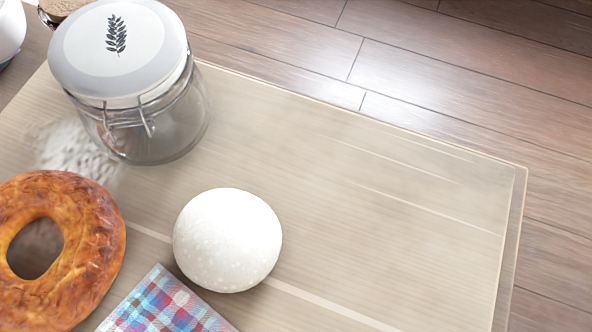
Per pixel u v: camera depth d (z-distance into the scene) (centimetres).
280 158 36.7
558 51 147.6
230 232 29.5
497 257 33.3
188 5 151.5
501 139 129.8
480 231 34.3
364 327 30.6
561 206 120.1
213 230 29.5
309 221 34.2
